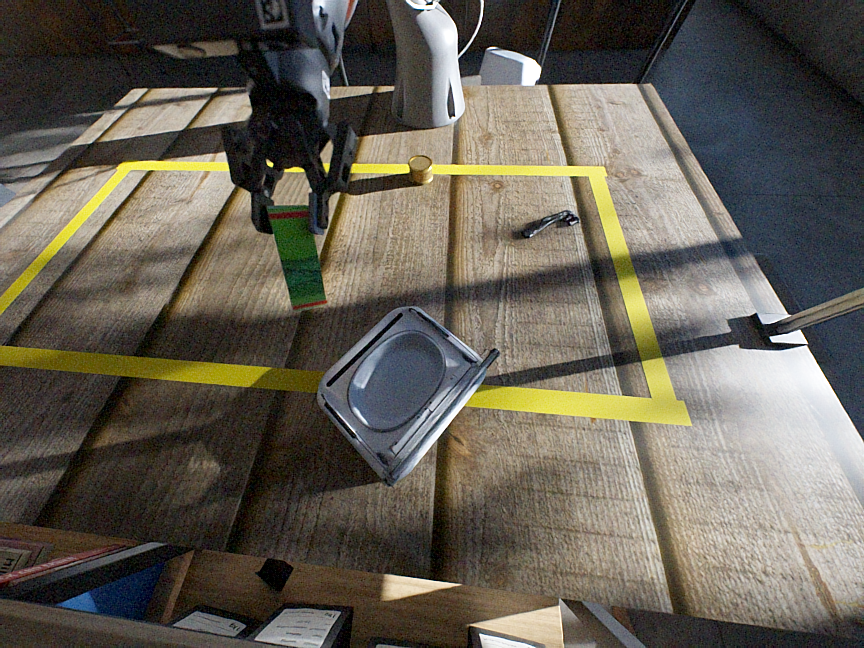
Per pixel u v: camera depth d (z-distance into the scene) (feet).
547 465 1.367
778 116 6.503
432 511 1.301
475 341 1.687
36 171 6.845
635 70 7.790
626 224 2.064
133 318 1.878
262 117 0.883
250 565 1.886
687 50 8.190
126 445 1.500
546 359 1.615
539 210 2.171
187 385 1.641
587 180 2.305
